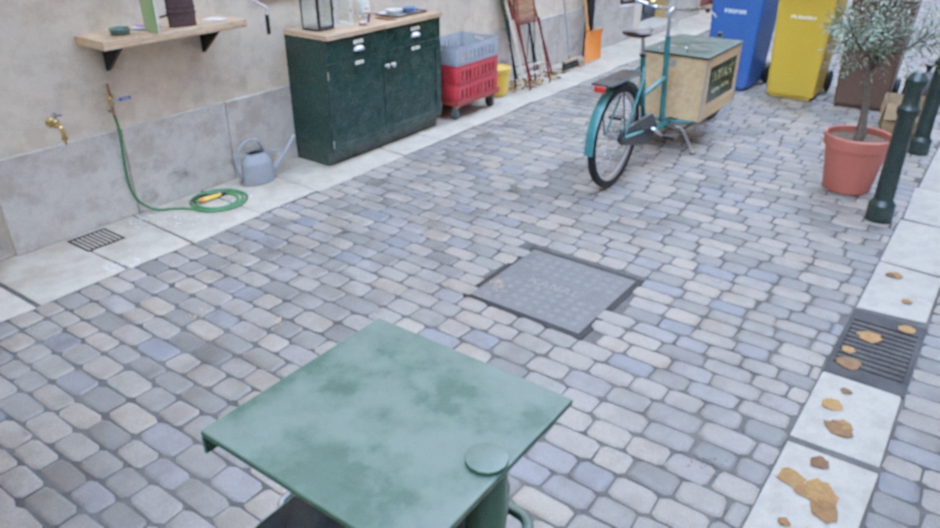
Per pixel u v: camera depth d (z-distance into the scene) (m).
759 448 2.661
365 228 4.289
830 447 2.668
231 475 2.526
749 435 2.727
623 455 2.623
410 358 1.219
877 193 4.356
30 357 3.135
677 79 5.252
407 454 1.017
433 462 1.004
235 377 3.026
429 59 5.664
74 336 3.289
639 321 3.421
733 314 3.481
